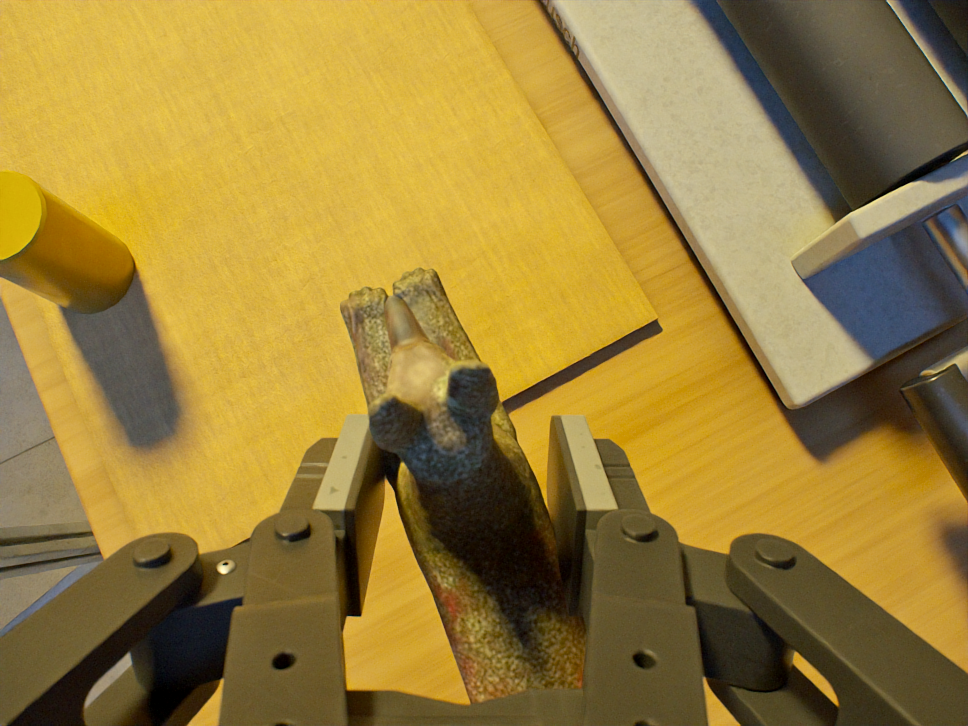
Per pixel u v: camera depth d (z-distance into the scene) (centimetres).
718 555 10.4
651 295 26.6
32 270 21.5
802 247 25.0
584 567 11.0
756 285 24.7
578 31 26.5
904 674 7.6
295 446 25.0
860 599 8.8
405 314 11.5
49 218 21.0
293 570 9.2
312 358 25.6
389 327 11.5
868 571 24.8
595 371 26.1
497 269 26.3
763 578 9.1
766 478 25.4
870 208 20.8
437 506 11.5
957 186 20.9
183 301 26.0
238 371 25.5
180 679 9.5
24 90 27.5
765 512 25.1
